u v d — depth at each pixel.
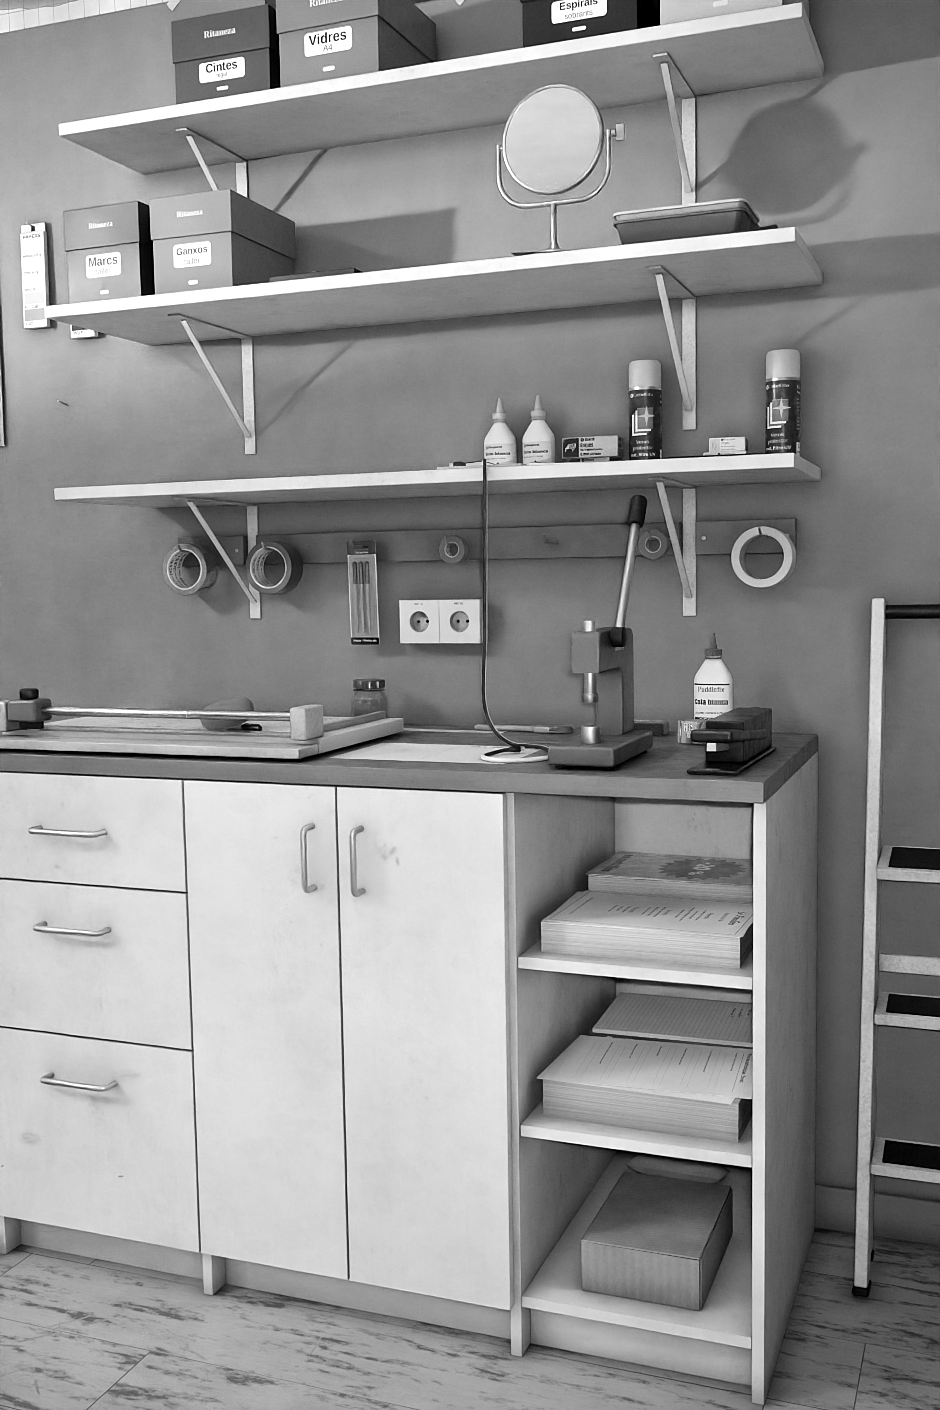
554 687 2.572
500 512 2.577
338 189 2.633
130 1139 2.283
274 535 2.734
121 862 2.236
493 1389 2.001
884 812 2.377
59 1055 2.319
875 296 2.303
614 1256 2.058
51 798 2.275
